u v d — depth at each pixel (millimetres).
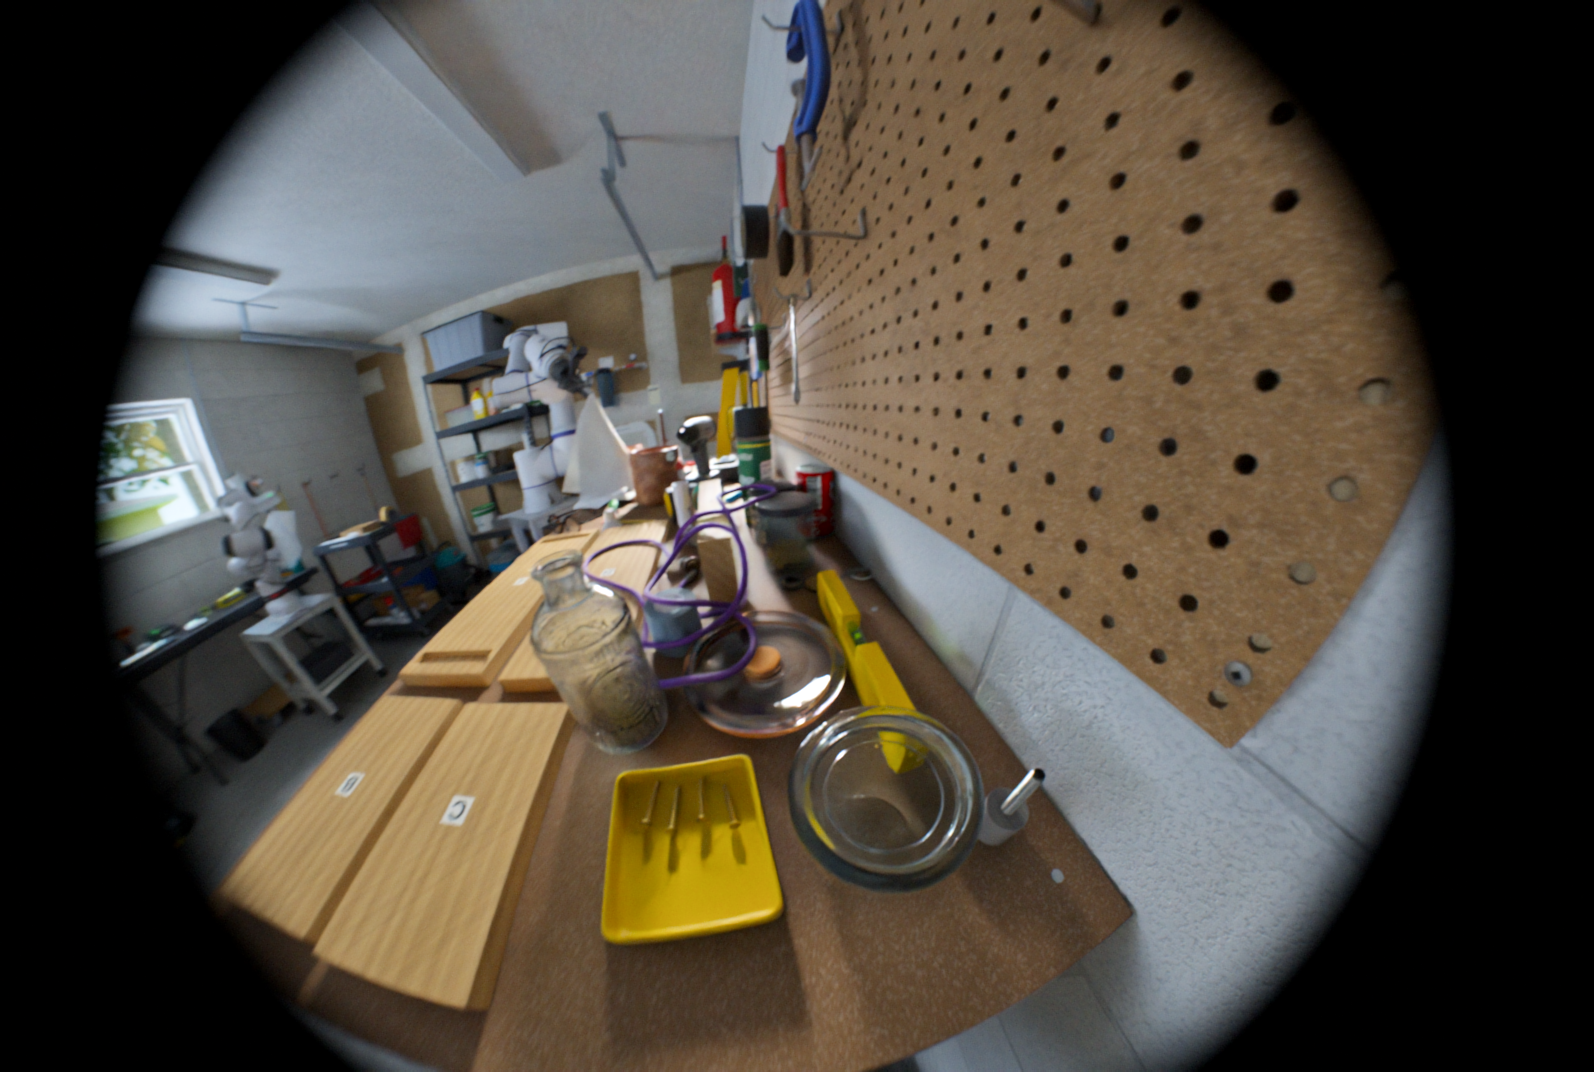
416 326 1591
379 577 1441
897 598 359
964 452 186
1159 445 72
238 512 479
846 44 138
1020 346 124
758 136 594
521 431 2159
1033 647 165
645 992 71
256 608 666
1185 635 65
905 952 84
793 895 116
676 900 112
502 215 986
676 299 2029
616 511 729
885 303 236
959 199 124
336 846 73
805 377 526
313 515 1249
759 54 405
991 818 120
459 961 55
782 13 239
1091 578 106
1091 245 72
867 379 303
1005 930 81
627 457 882
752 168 749
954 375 179
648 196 1203
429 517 2206
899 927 95
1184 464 64
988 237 117
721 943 95
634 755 201
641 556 484
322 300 818
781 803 168
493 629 311
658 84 564
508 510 2370
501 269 1458
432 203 707
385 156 402
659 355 2174
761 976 81
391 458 1915
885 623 329
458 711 205
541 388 865
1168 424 67
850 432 374
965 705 218
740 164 938
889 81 123
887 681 205
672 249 1861
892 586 370
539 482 1236
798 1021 63
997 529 166
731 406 1377
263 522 879
